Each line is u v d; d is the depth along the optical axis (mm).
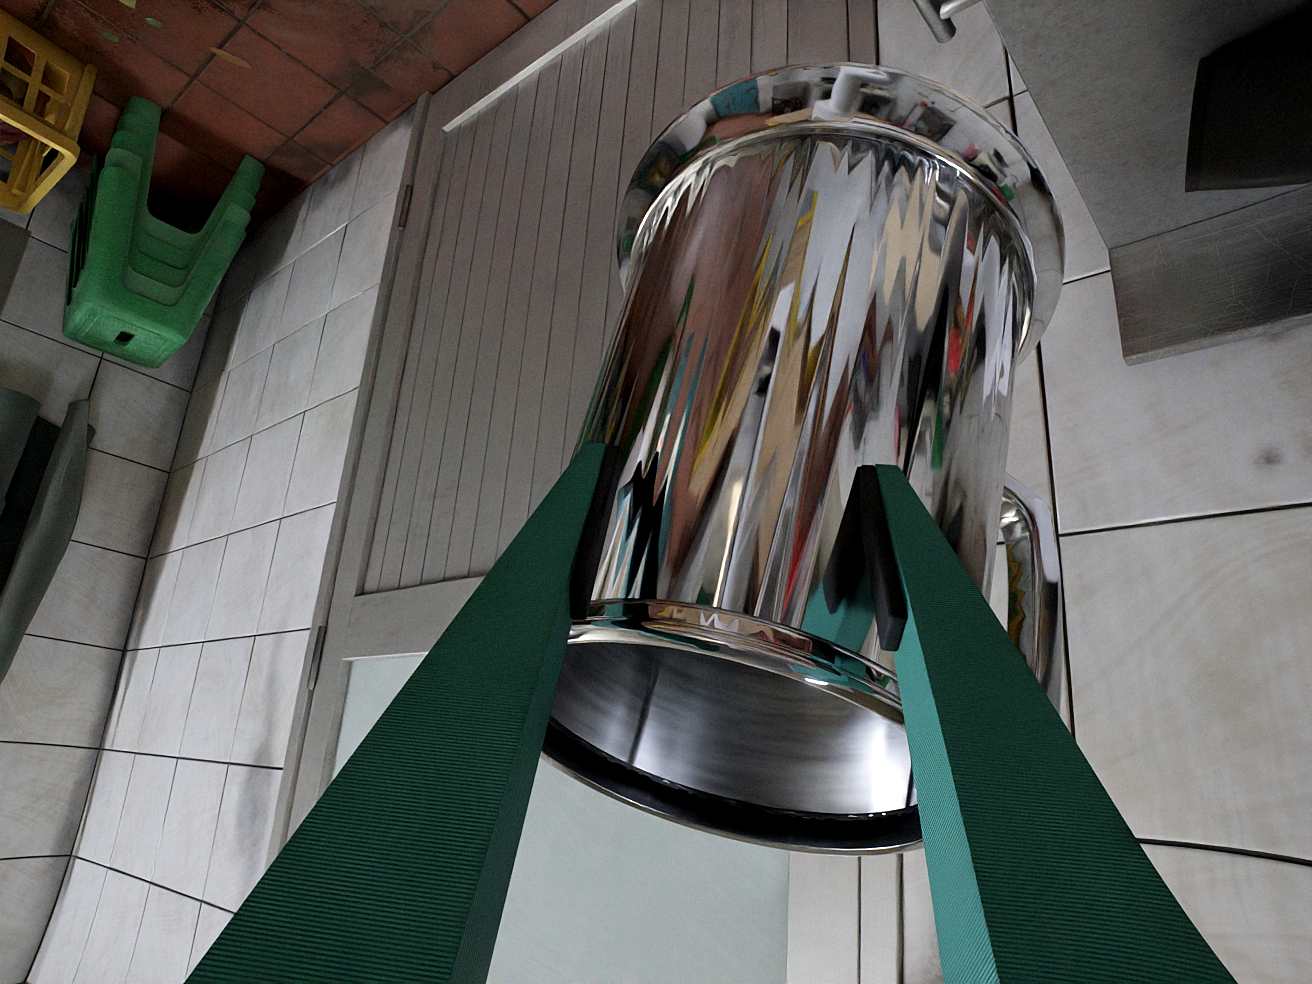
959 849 71
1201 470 541
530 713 82
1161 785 505
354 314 1466
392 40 1437
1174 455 554
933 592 96
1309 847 459
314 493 1365
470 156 1382
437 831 69
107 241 1533
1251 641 497
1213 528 527
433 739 77
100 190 1545
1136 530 556
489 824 70
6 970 1531
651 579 114
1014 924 63
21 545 1532
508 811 75
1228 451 533
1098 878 66
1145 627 536
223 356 1858
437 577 1093
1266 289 523
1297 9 428
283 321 1679
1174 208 552
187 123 1659
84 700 1667
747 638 106
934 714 82
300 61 1496
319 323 1556
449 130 1468
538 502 1004
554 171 1199
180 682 1499
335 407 1407
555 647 93
